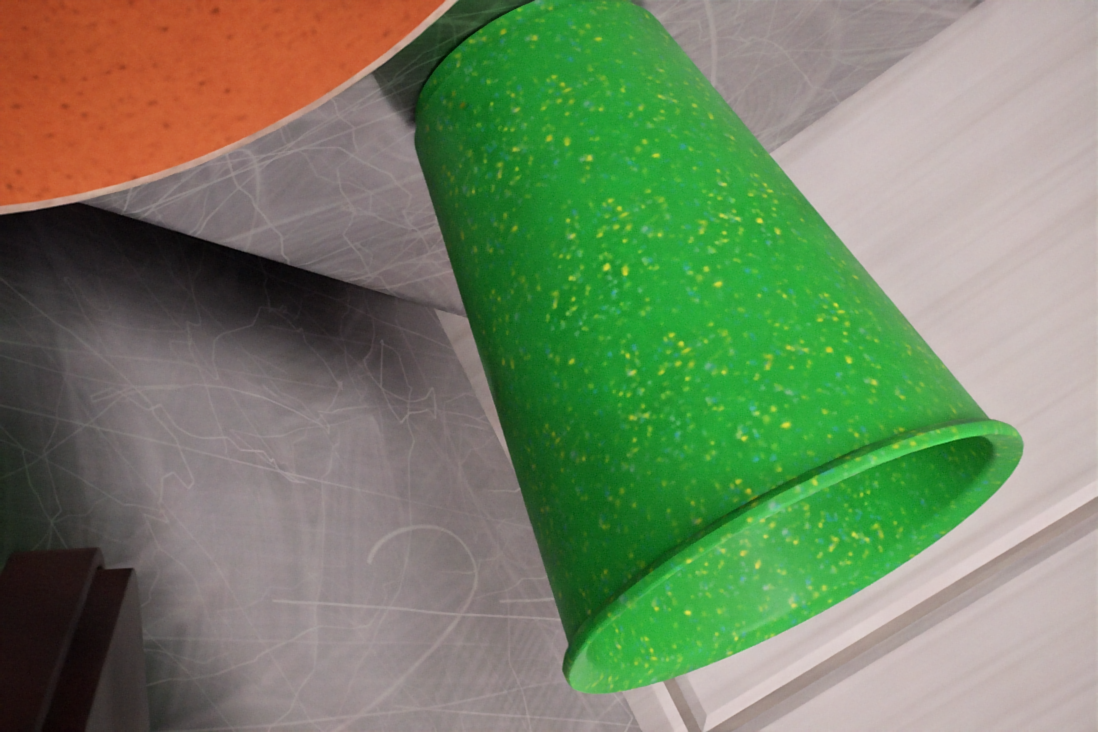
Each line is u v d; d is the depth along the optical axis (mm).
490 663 401
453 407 458
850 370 308
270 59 191
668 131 333
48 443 320
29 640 105
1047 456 436
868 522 366
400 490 412
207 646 324
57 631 107
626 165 328
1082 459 432
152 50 193
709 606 367
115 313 359
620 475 309
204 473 353
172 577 327
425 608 392
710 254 318
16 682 100
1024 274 444
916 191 458
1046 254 442
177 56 192
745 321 311
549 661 424
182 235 398
